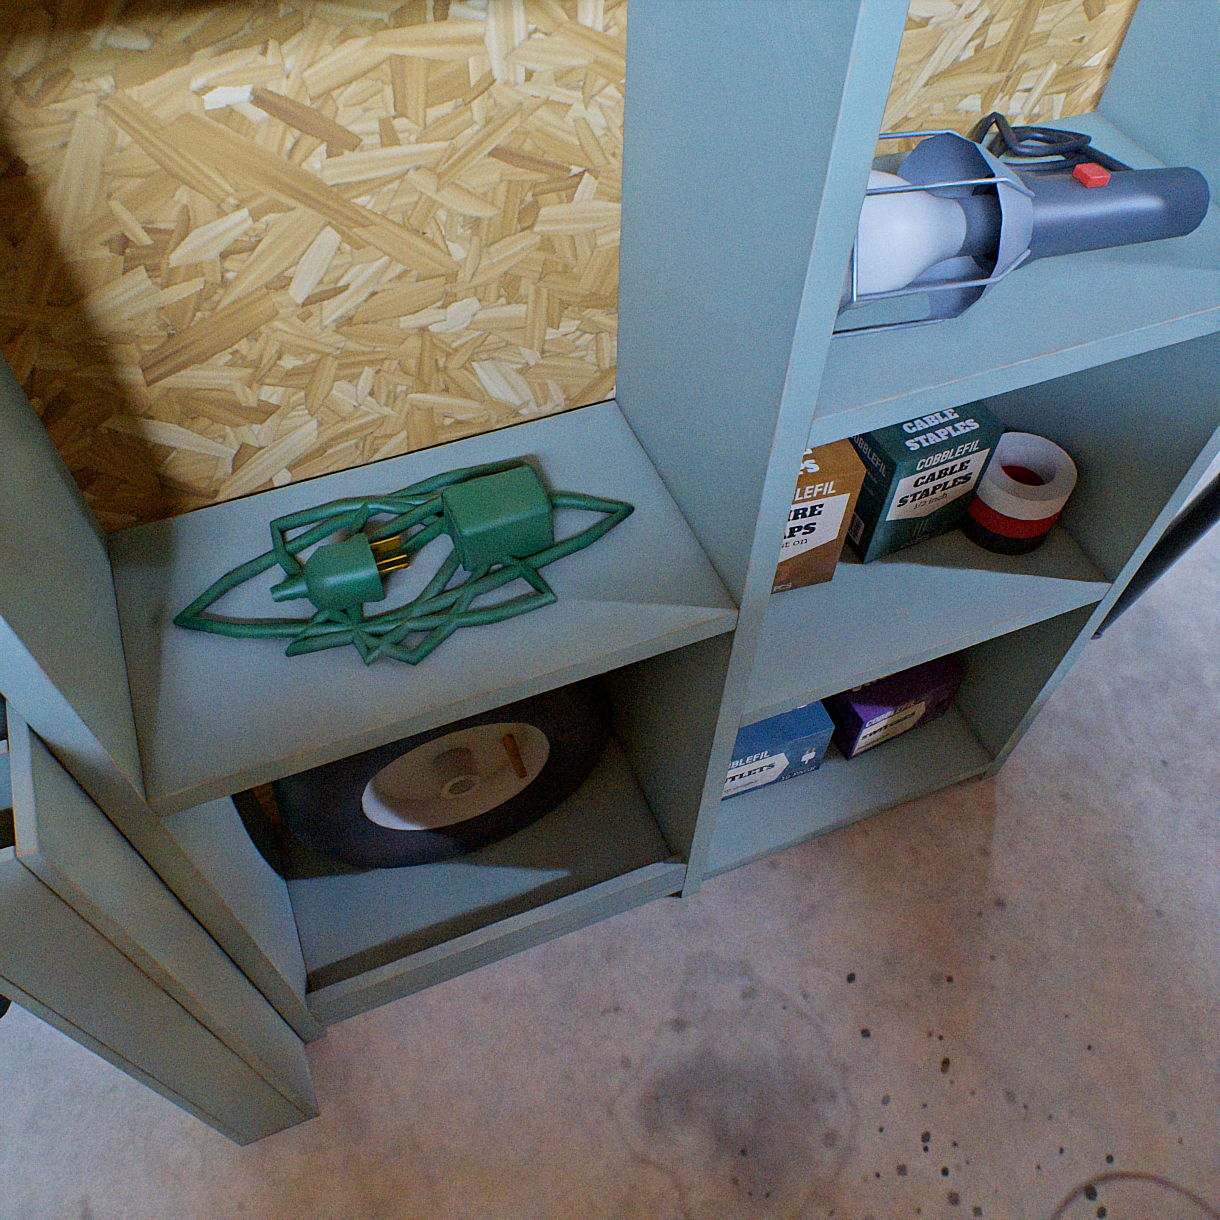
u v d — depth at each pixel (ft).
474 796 2.713
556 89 1.605
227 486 1.961
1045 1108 2.596
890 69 1.065
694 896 2.913
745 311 1.432
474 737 2.508
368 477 1.971
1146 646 3.451
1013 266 1.495
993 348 1.569
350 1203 2.448
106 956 1.508
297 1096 2.370
